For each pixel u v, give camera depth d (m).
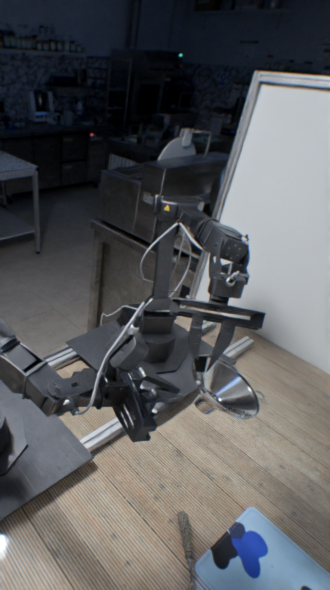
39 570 0.647
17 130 4.099
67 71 4.764
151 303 0.965
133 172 1.804
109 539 0.694
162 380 0.544
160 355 1.015
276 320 1.166
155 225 1.569
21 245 3.679
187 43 5.498
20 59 4.340
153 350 0.998
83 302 2.900
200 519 0.733
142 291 1.844
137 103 4.978
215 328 1.255
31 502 0.744
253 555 0.682
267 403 0.991
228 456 0.853
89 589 0.628
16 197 4.846
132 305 1.179
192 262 1.524
